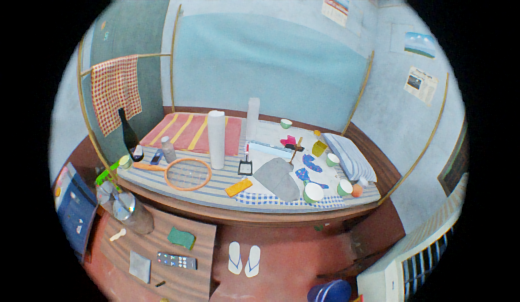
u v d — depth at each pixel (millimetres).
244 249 680
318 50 719
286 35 662
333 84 902
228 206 457
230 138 769
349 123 1080
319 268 575
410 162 391
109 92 232
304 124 1187
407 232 249
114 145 591
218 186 494
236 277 504
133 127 626
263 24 604
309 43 688
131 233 255
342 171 723
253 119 700
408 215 303
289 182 574
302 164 704
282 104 1061
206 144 679
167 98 954
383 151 669
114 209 190
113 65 183
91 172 440
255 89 974
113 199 226
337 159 724
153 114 860
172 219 399
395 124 539
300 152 799
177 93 939
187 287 196
